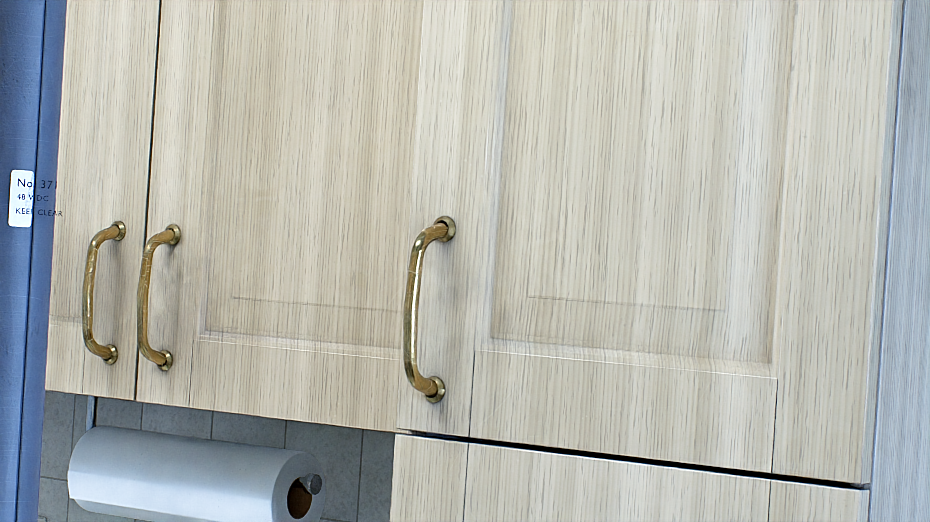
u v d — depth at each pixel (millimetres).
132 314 2355
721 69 1699
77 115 2408
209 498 2394
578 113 1763
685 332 1713
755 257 1684
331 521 2603
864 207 1634
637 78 1736
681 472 1706
